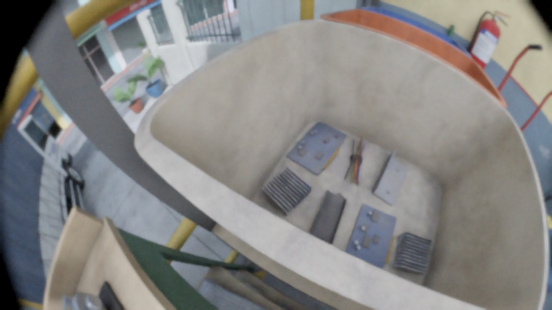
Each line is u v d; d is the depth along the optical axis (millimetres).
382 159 385
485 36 359
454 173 302
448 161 308
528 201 91
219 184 87
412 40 399
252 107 244
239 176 282
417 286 60
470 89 184
